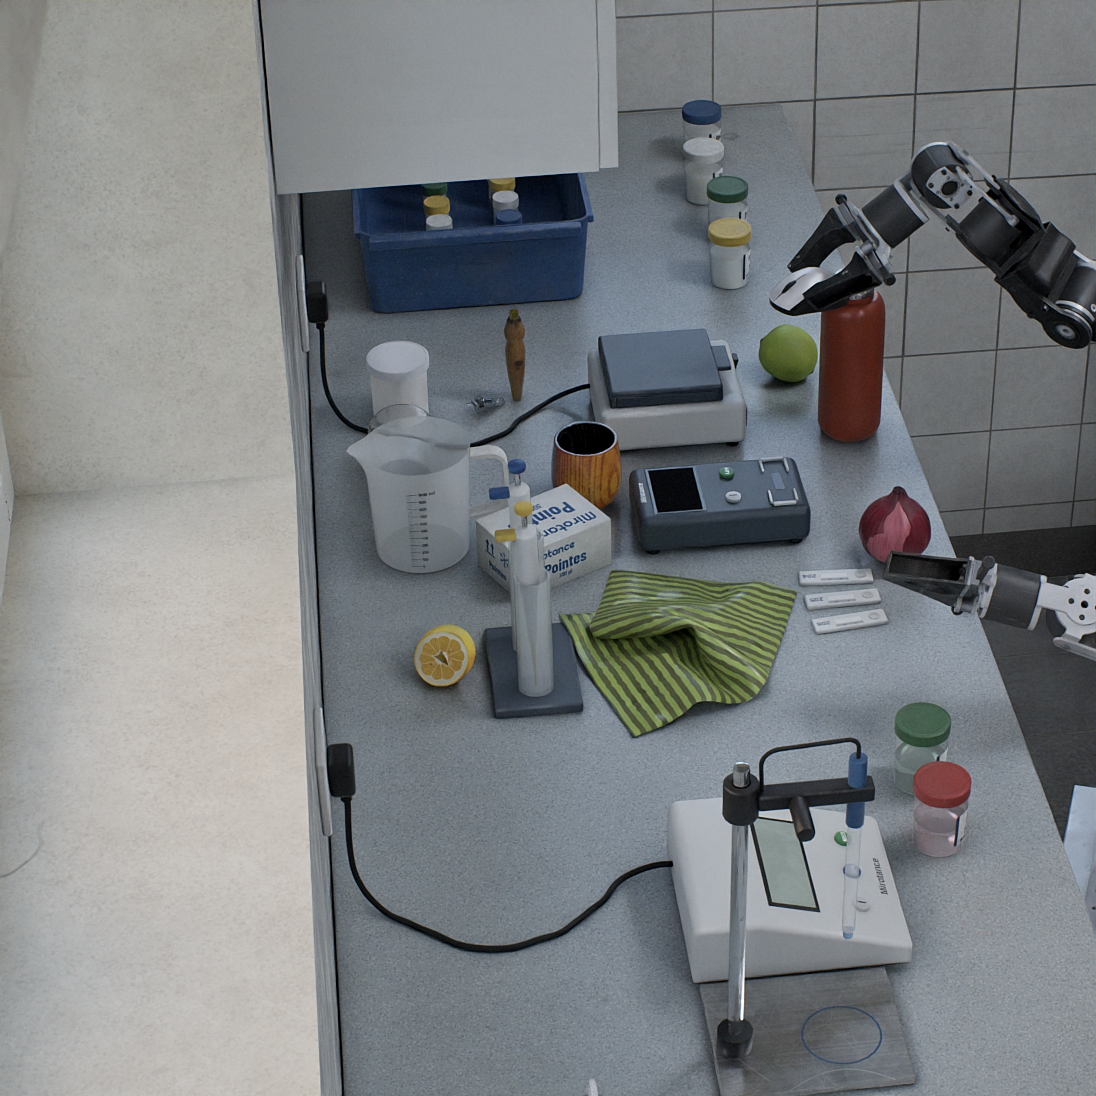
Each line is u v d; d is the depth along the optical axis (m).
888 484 3.024
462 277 3.342
